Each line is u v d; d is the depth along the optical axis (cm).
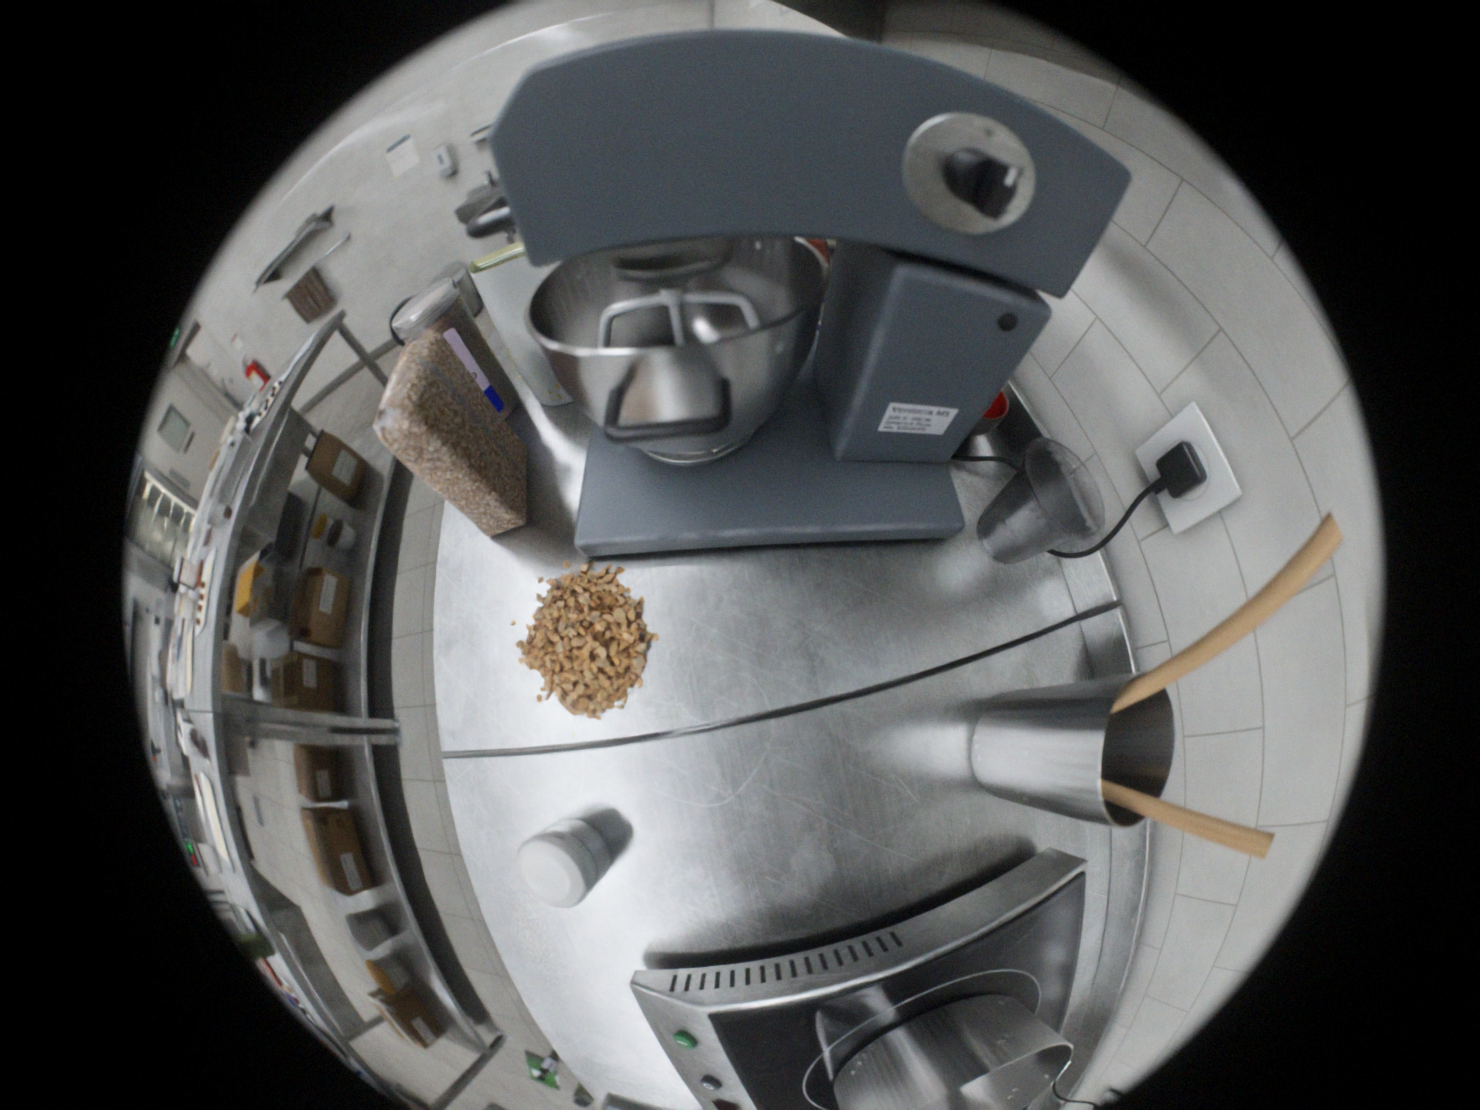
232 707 27.9
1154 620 23.1
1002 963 15.6
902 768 28.0
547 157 7.1
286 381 52.0
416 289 148.7
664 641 30.8
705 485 31.4
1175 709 20.0
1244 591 12.5
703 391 19.3
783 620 31.6
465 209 102.6
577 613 29.6
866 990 15.8
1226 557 14.3
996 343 18.4
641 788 27.1
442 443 20.8
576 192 9.3
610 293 25.8
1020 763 21.2
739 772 27.8
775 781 27.6
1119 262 14.6
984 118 5.1
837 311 24.9
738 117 7.0
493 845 24.3
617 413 18.1
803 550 33.6
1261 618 6.2
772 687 29.9
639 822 26.2
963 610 32.3
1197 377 12.8
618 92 5.0
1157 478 19.7
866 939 21.3
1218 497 13.7
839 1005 15.4
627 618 30.9
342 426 155.4
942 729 29.0
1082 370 25.3
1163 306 12.8
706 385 18.9
